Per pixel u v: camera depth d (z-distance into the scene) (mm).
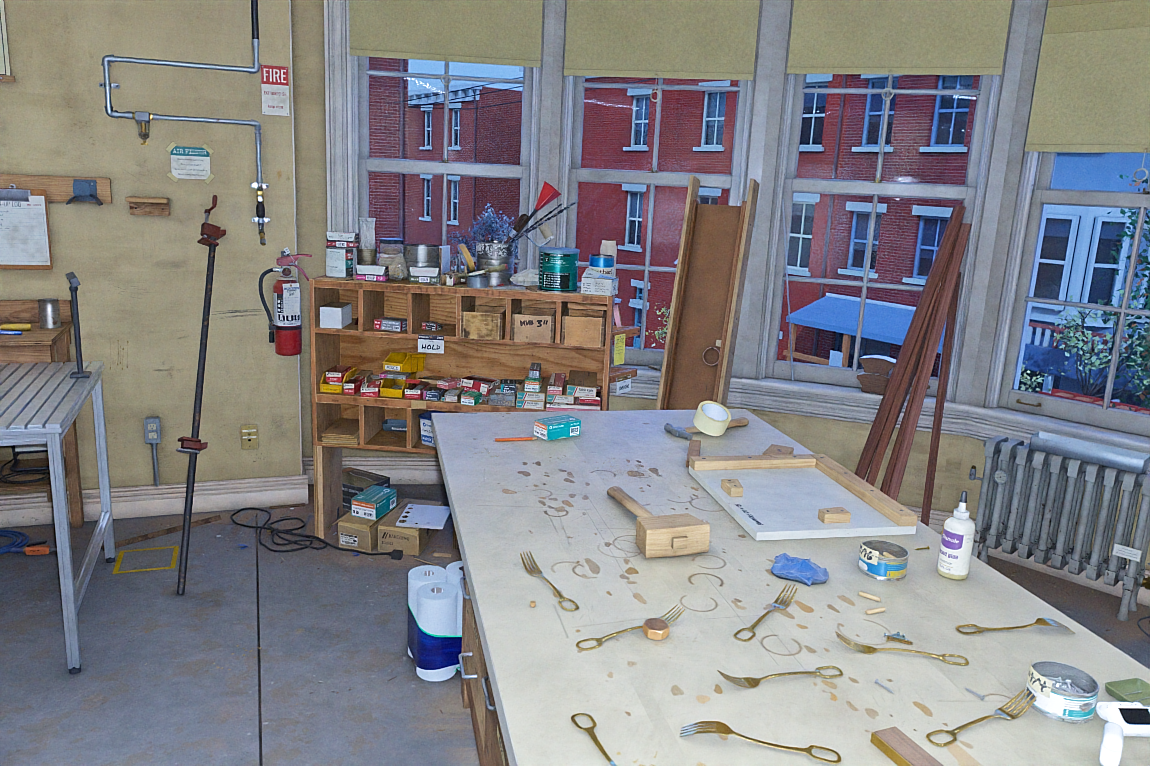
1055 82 3487
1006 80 3613
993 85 3671
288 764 2340
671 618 1427
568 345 3449
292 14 3925
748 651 1352
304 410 4340
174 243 3723
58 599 3148
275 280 3893
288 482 4097
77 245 3603
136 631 2960
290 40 3694
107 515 3362
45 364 3217
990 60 3600
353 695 2659
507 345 3815
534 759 1079
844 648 1375
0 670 2701
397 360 3763
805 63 3842
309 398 4329
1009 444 3606
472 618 2373
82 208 3579
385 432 3841
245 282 3853
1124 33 3302
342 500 4042
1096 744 1162
